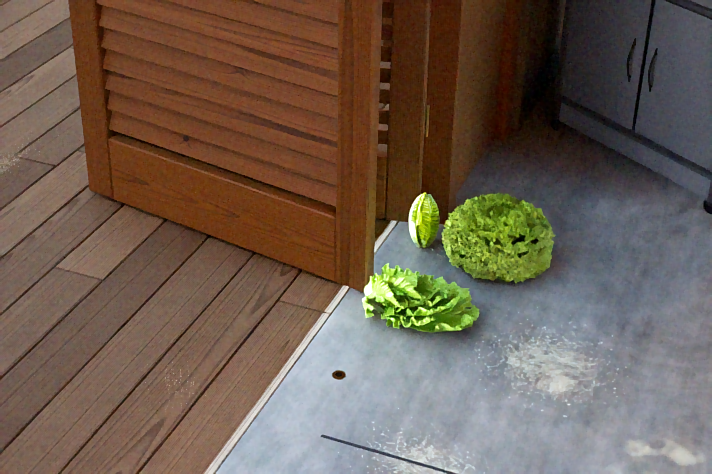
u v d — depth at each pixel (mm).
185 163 3169
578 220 3353
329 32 2740
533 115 3883
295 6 2751
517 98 3725
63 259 3157
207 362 2801
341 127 2822
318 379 2757
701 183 3363
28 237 3230
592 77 3571
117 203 3383
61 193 3423
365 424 2632
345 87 2763
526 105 3812
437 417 2656
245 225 3139
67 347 2839
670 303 3032
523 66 3665
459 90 3132
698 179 3367
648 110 3432
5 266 3114
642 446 2591
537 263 3054
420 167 3209
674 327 2948
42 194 3416
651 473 2523
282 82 2888
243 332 2899
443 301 2946
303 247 3062
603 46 3498
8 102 3889
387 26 3030
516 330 2926
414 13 2989
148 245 3208
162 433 2597
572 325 2947
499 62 3596
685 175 3401
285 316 2956
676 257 3207
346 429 2618
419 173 3217
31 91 3959
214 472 2502
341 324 2933
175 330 2901
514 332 2919
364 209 2896
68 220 3304
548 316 2976
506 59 3598
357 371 2784
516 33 3585
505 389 2740
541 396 2722
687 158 3369
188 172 3164
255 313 2964
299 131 2929
